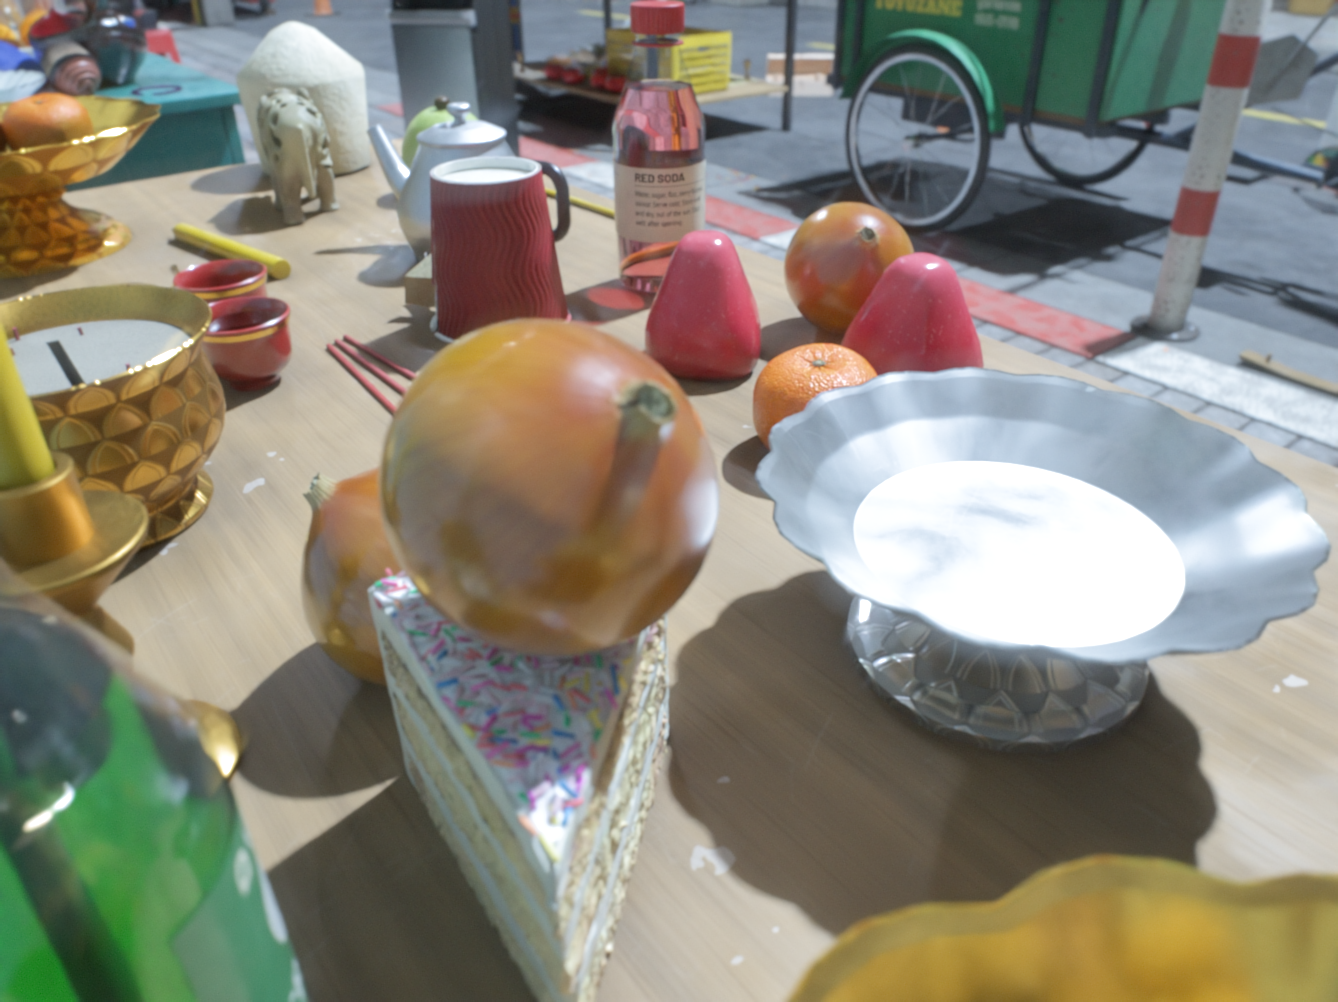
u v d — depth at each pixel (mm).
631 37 4258
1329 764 308
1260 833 286
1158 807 295
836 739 320
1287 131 4607
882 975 154
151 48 4493
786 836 287
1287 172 2688
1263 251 3066
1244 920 160
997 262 2969
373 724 327
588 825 218
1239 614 279
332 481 321
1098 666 327
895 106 5079
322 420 513
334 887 273
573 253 743
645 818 291
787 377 449
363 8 9639
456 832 267
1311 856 279
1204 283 2815
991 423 387
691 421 217
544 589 198
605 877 240
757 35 7555
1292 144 4366
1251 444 486
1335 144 3457
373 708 333
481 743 215
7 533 247
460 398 200
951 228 3265
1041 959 159
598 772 223
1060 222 3325
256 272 609
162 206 868
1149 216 3388
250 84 891
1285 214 3418
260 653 357
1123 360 2355
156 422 384
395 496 204
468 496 194
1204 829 287
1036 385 389
